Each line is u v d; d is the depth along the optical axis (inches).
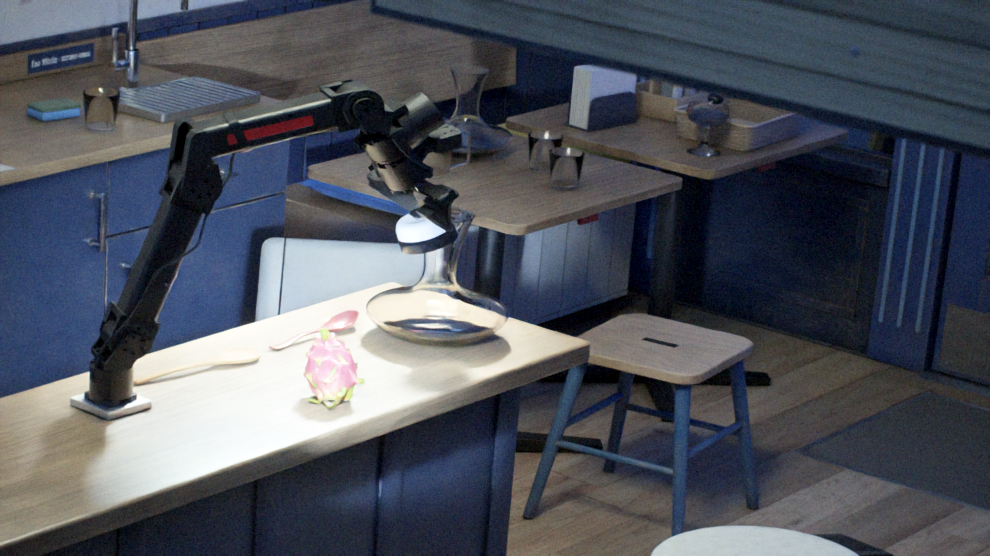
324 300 209.95
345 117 153.03
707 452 259.88
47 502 141.87
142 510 143.75
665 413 247.66
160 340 236.96
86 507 141.60
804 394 276.69
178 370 160.80
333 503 163.42
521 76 301.50
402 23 281.68
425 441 168.69
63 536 139.61
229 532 156.76
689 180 297.65
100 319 230.47
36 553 138.41
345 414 156.81
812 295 291.77
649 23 71.06
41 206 221.37
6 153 221.16
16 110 234.06
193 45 259.32
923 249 281.02
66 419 153.27
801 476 255.37
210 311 240.88
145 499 143.69
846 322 289.94
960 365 282.45
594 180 247.18
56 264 224.59
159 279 152.74
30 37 244.40
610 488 249.92
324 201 272.29
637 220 302.58
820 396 276.40
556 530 240.00
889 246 283.18
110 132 229.00
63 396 156.66
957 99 66.03
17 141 224.75
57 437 150.61
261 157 240.21
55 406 155.08
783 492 251.35
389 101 155.60
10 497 142.15
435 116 154.88
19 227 220.14
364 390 160.71
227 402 157.45
